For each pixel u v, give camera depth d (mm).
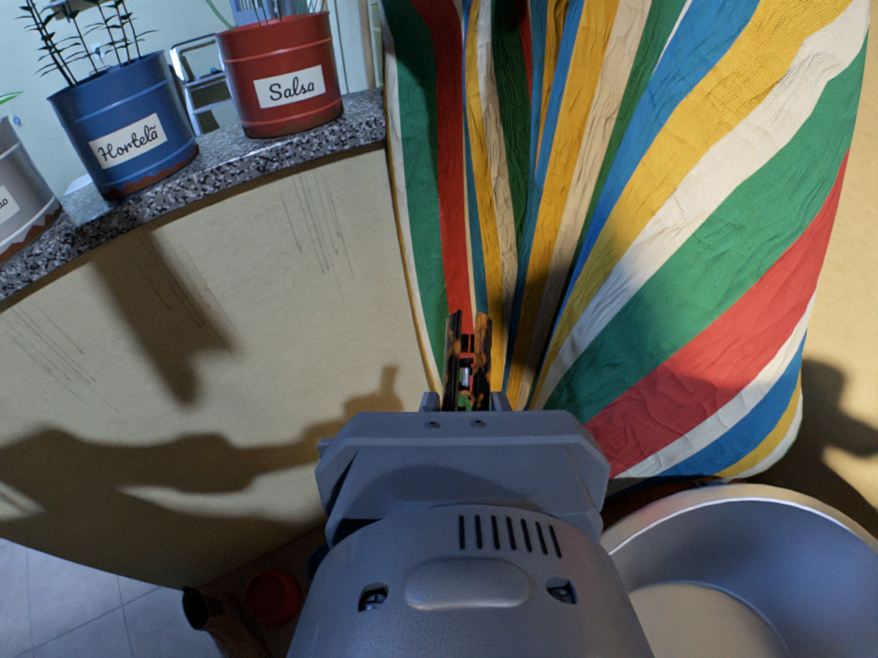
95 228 265
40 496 390
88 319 322
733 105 135
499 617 55
